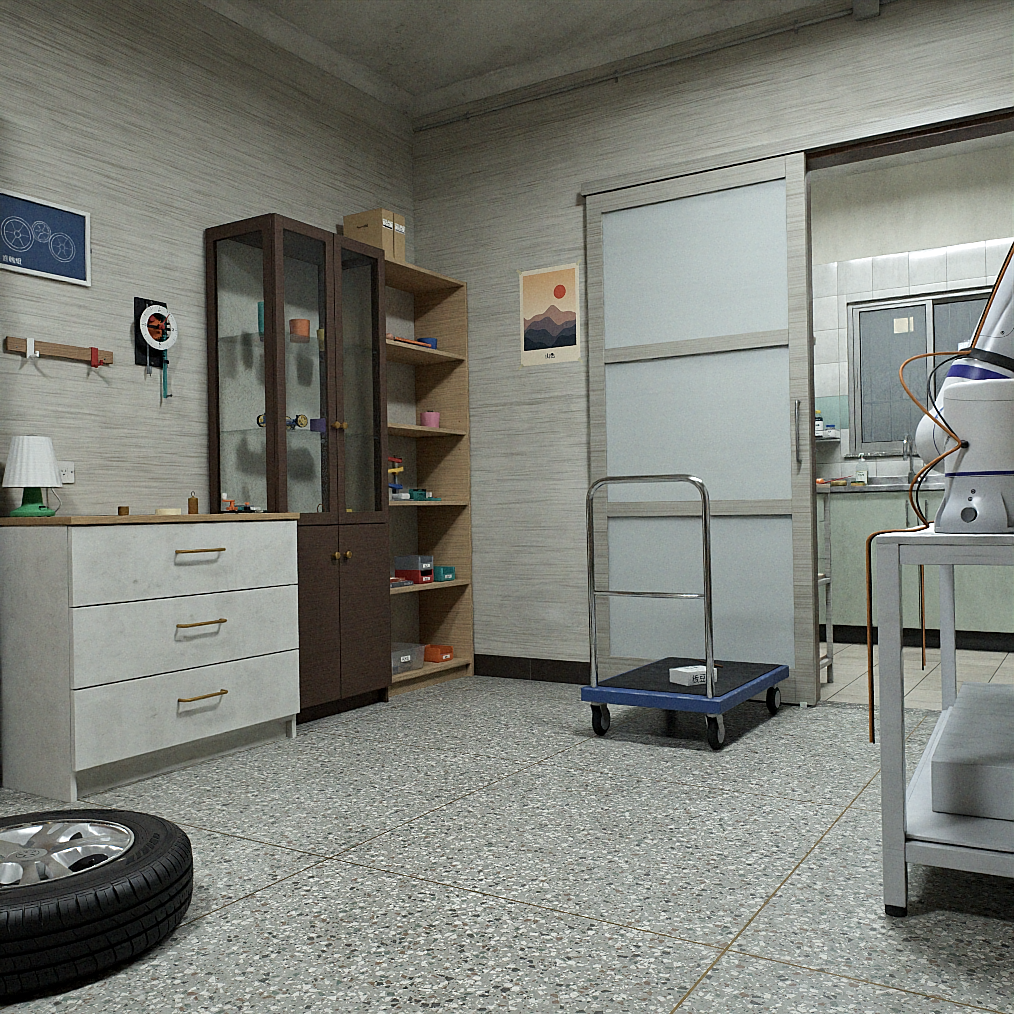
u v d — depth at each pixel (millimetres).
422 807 2490
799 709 3596
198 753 2983
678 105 3929
